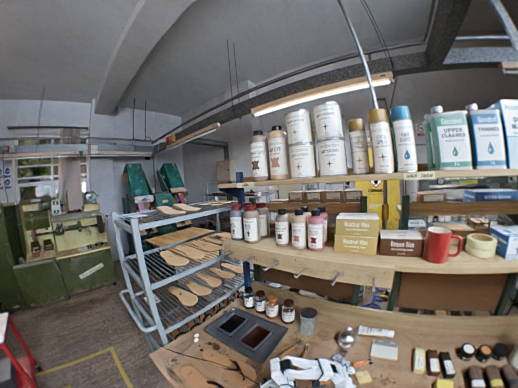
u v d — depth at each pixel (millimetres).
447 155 296
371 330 530
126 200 2938
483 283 286
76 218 2128
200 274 1220
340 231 560
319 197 827
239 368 451
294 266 590
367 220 498
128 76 2147
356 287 671
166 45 2061
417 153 1837
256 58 2646
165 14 1226
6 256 1181
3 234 1189
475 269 216
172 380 430
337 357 462
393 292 555
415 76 1626
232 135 3768
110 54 1899
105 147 3006
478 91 984
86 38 1416
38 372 579
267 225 834
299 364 320
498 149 179
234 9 1559
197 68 2806
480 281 298
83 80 2248
